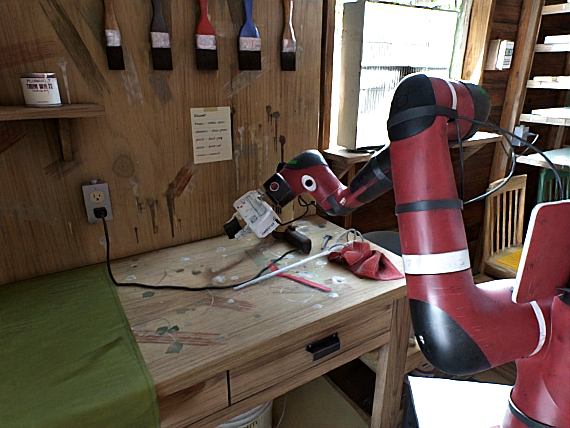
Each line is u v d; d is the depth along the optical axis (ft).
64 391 2.275
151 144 3.721
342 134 4.822
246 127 4.206
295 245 4.103
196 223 4.221
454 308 1.987
